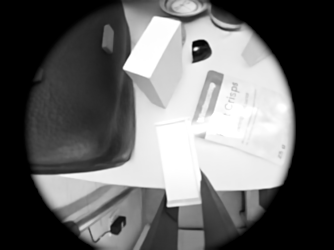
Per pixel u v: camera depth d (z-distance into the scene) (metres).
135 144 0.197
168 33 0.097
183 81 0.193
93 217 0.276
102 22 0.112
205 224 0.050
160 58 0.097
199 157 0.176
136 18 0.228
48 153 0.076
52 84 0.079
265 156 0.149
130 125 0.169
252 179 0.157
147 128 0.196
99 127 0.110
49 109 0.078
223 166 0.167
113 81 0.128
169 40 0.096
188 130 0.085
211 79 0.174
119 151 0.140
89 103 0.101
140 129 0.198
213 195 0.068
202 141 0.177
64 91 0.086
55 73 0.081
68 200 0.285
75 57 0.092
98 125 0.109
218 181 0.166
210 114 0.167
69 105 0.088
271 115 0.147
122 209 0.571
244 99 0.156
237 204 0.776
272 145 0.145
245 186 0.158
